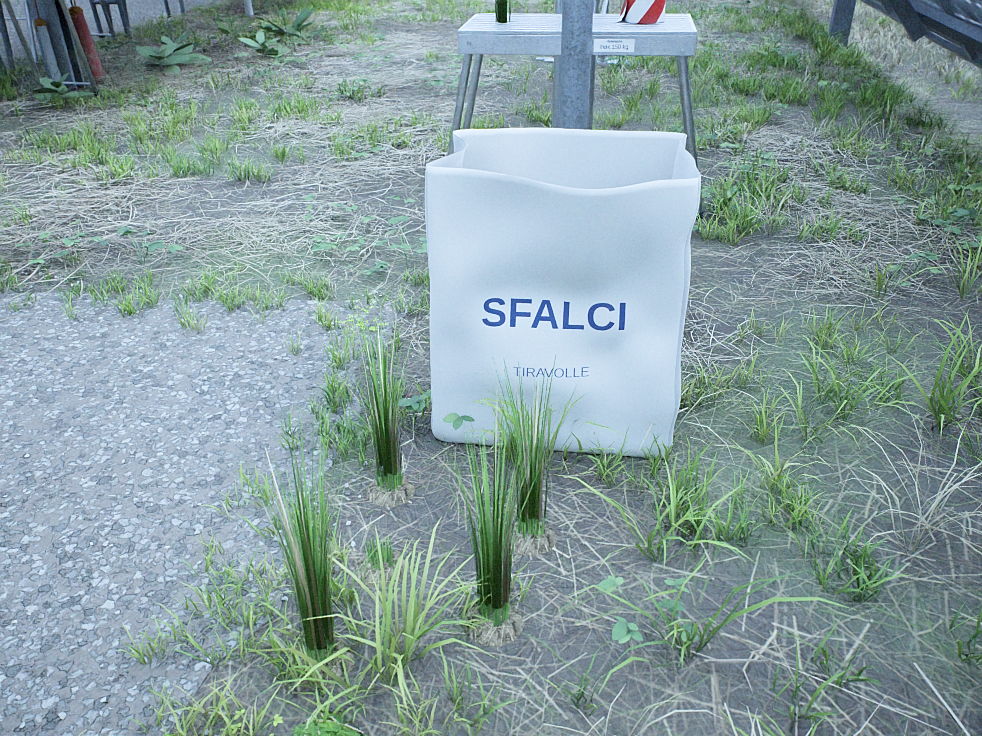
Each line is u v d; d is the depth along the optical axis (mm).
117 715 993
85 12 6180
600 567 1190
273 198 2594
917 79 7521
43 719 991
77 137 3107
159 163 2925
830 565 1151
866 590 1105
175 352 1750
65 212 2501
